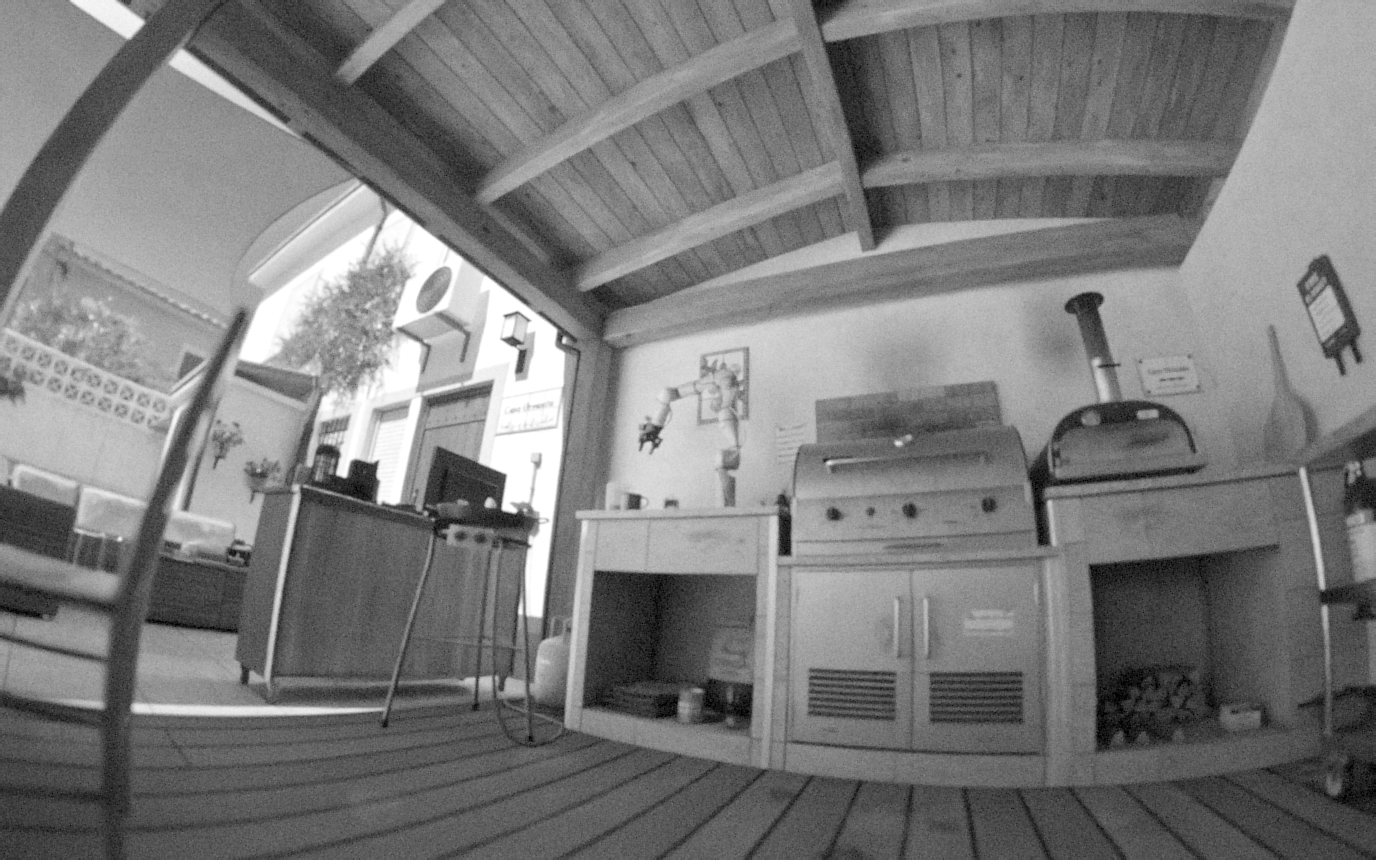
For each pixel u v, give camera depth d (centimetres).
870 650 148.3
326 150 183.6
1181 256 179.1
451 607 220.6
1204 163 146.1
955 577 144.0
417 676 196.6
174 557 218.8
